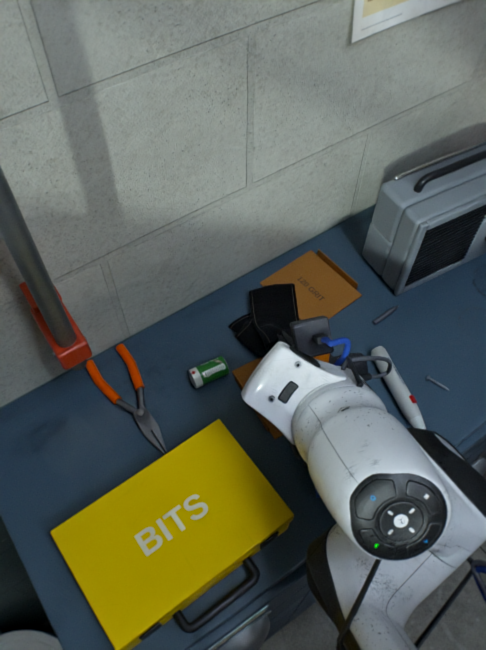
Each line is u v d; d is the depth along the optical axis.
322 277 0.838
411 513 0.389
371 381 0.746
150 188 0.606
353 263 0.855
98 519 0.599
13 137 0.470
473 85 0.840
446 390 0.739
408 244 0.736
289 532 0.641
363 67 0.666
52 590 0.606
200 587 0.564
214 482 0.622
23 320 0.636
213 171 0.645
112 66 0.477
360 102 0.711
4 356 0.660
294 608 1.060
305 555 0.627
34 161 0.499
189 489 0.617
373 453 0.402
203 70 0.536
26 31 0.415
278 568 0.620
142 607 0.553
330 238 0.882
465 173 0.747
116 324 0.746
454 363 0.761
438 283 0.835
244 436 0.704
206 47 0.519
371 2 0.591
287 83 0.613
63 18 0.424
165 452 0.683
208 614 0.575
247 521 0.599
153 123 0.546
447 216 0.706
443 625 1.518
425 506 0.394
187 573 0.570
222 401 0.730
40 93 0.457
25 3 0.400
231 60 0.546
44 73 0.446
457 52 0.755
